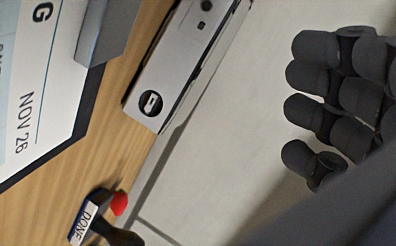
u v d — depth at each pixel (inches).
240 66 13.26
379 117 3.48
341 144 4.42
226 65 13.46
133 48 7.54
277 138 13.61
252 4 12.32
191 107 10.18
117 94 8.27
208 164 15.17
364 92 3.65
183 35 7.90
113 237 10.79
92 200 10.53
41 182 6.95
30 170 5.96
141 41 7.72
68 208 9.63
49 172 7.08
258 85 13.23
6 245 6.78
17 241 7.28
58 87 5.32
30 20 3.79
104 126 8.69
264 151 13.99
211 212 15.95
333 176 4.62
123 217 18.26
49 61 4.68
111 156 10.78
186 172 15.74
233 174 14.87
